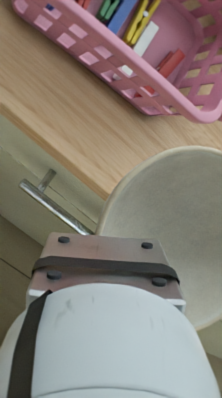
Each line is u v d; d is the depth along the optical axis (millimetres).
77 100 366
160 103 355
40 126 349
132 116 395
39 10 305
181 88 425
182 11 416
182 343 111
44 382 89
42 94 349
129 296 127
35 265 174
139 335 105
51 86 353
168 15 411
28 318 123
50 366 95
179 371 97
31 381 89
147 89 384
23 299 1174
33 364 95
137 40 378
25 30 339
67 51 353
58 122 357
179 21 419
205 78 380
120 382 87
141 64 303
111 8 363
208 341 1018
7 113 344
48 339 105
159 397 84
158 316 120
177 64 396
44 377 91
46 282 159
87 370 91
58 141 358
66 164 376
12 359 104
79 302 122
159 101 352
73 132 364
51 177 449
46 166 454
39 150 418
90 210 512
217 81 363
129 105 393
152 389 87
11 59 334
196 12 411
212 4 390
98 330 105
